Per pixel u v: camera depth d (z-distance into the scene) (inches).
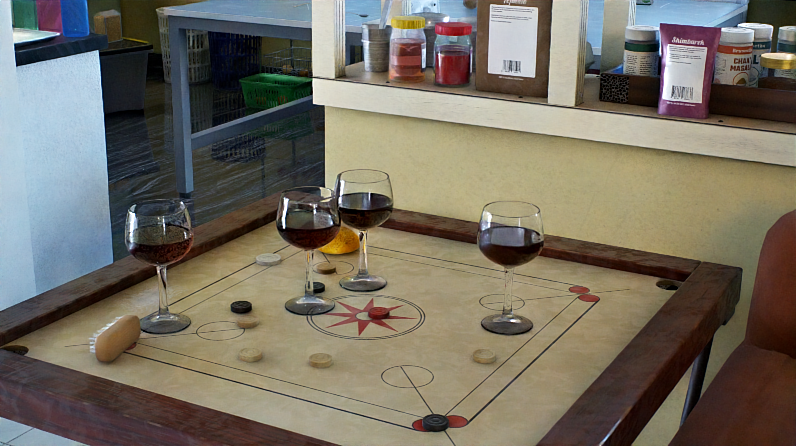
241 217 81.69
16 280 120.65
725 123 73.71
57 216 133.58
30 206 129.66
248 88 234.84
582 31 76.96
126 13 278.11
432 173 86.40
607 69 86.89
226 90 252.67
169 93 249.03
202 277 72.36
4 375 57.18
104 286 68.79
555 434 52.03
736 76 77.94
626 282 72.29
